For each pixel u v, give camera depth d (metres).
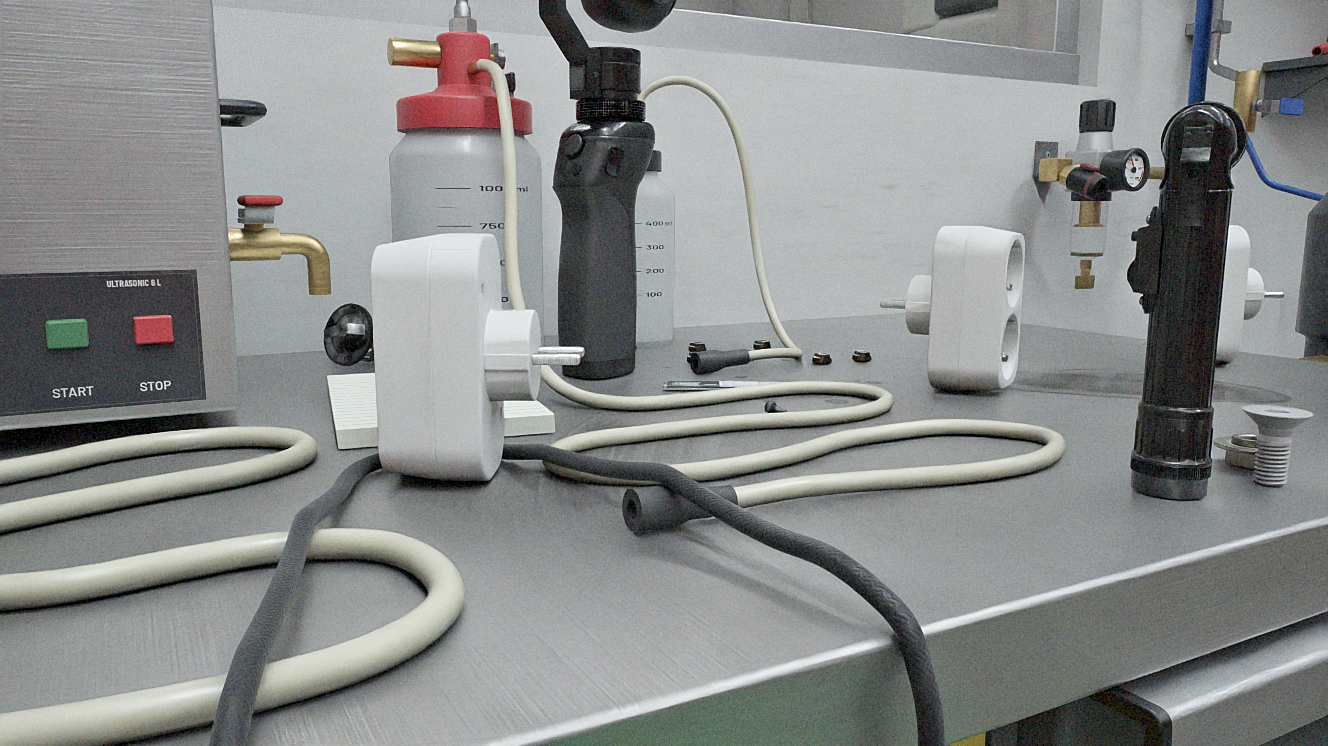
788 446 0.421
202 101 0.445
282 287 0.737
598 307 0.612
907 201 1.021
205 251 0.455
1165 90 1.194
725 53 0.891
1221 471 0.413
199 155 0.448
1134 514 0.354
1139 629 0.304
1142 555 0.312
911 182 1.020
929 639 0.259
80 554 0.311
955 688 0.266
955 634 0.263
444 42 0.647
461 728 0.208
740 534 0.331
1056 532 0.334
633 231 0.630
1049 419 0.513
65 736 0.194
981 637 0.269
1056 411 0.533
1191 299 0.360
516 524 0.341
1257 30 1.264
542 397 0.569
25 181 0.417
